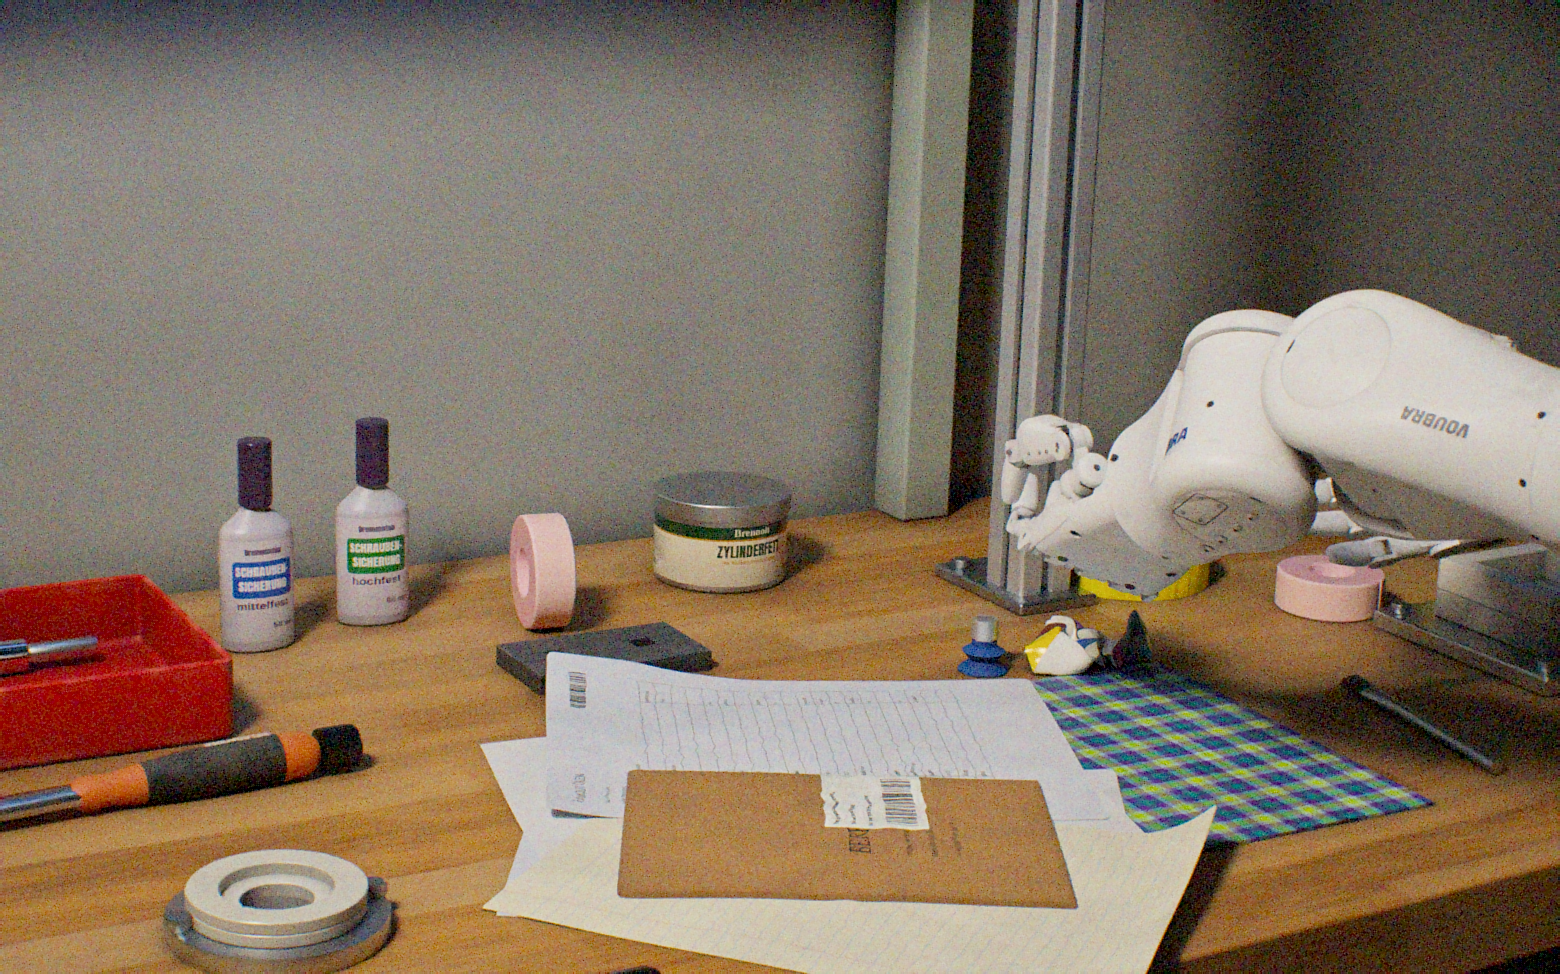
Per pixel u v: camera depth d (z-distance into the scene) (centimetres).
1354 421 109.6
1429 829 126.0
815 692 143.1
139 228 151.5
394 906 113.1
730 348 174.2
